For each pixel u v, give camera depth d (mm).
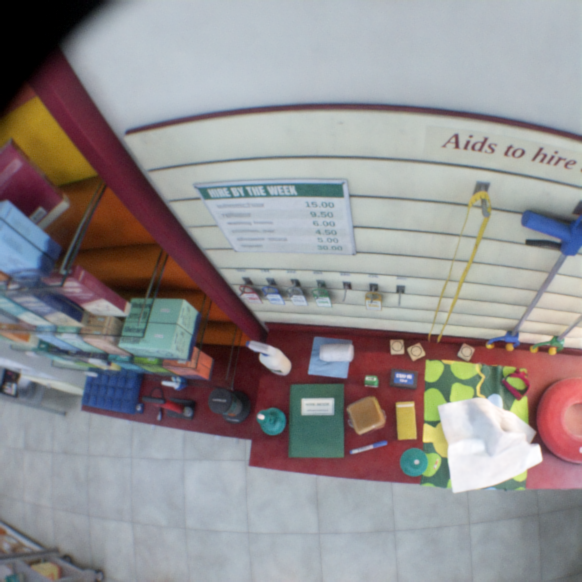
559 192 569
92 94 362
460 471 1288
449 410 1336
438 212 673
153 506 2002
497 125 456
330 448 1285
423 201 650
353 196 650
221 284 1027
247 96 437
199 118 456
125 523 1956
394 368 1388
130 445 2099
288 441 1308
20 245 381
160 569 1892
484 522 2043
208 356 1249
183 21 289
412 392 1366
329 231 753
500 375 1381
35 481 1972
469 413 1338
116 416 1542
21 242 382
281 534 1999
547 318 1091
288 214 698
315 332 1417
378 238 776
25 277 460
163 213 680
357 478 1280
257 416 1210
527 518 2049
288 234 768
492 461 1300
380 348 1408
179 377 1277
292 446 1284
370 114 458
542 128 455
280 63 384
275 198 648
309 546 1986
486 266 846
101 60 306
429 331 1298
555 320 1098
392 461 1298
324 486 2083
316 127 484
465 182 584
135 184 562
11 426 2071
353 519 2037
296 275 963
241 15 300
